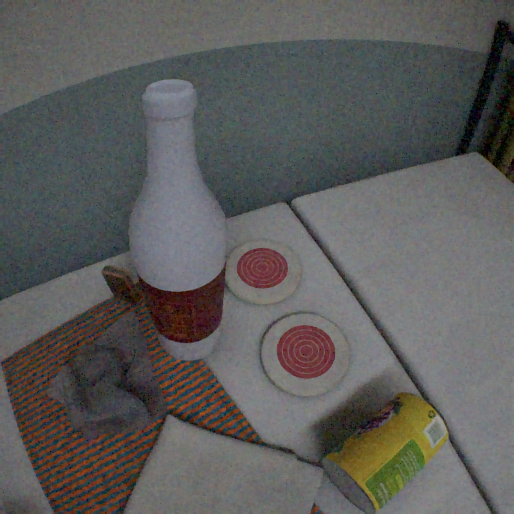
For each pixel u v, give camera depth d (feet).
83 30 0.981
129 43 1.118
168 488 0.911
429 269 1.512
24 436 0.969
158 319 1.019
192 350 1.144
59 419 1.034
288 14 1.287
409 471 0.784
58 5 0.847
